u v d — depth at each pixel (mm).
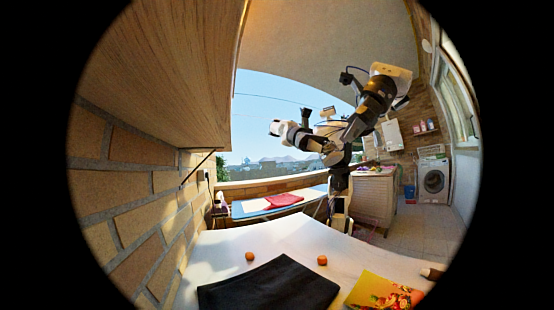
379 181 898
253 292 105
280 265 189
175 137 183
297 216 502
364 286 50
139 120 81
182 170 296
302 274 144
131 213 62
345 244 224
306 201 692
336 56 1067
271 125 638
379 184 894
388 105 151
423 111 846
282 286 117
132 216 62
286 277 142
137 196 86
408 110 1182
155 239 93
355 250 183
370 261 122
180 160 283
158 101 69
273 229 399
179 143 231
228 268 175
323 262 173
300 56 1155
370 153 2271
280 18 601
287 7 469
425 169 744
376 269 91
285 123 468
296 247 268
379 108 155
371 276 60
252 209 630
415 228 446
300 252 241
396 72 115
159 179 162
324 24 618
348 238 246
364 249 171
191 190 351
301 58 1191
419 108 921
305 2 394
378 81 147
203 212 443
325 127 622
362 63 1063
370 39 607
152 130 122
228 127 184
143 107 65
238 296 91
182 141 219
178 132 162
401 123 1405
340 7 358
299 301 80
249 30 723
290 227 403
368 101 165
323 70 1399
